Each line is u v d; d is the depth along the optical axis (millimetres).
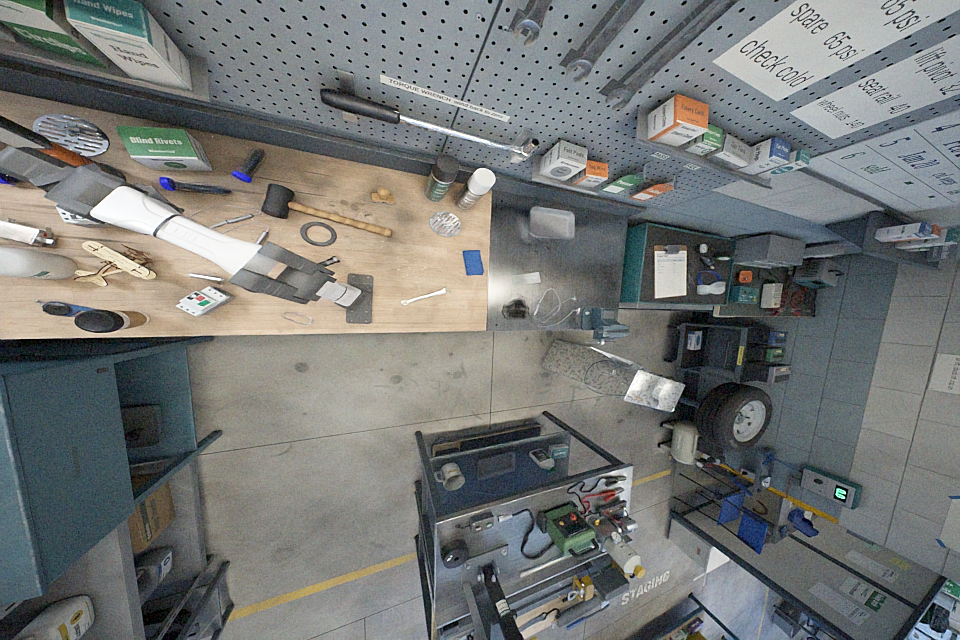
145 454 1194
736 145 600
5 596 649
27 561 655
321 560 1751
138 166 618
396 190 829
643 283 1223
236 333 727
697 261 1347
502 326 1033
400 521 1924
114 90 533
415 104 538
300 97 527
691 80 465
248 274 367
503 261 998
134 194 344
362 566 1861
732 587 4165
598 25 378
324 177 755
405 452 1869
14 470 627
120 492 881
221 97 532
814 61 424
